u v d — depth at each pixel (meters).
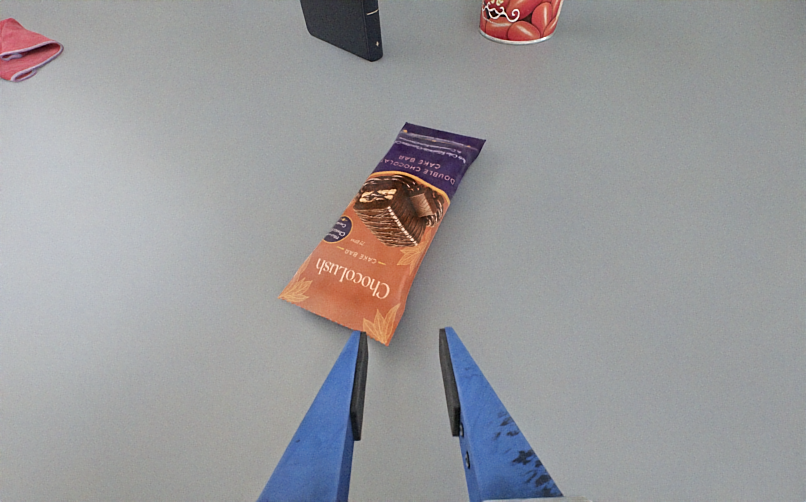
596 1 0.492
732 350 0.192
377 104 0.363
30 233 0.278
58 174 0.322
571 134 0.314
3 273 0.254
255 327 0.217
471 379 0.096
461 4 0.514
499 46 0.426
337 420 0.085
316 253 0.217
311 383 0.194
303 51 0.449
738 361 0.188
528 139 0.313
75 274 0.250
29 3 0.635
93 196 0.301
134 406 0.192
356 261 0.211
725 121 0.313
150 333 0.218
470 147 0.285
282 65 0.429
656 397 0.180
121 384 0.200
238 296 0.231
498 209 0.264
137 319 0.225
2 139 0.364
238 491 0.165
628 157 0.291
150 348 0.212
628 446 0.167
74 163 0.331
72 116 0.384
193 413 0.188
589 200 0.265
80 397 0.197
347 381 0.097
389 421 0.180
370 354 0.202
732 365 0.187
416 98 0.366
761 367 0.185
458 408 0.089
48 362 0.210
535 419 0.177
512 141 0.313
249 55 0.451
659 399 0.179
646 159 0.289
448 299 0.221
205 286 0.237
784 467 0.159
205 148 0.333
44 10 0.607
